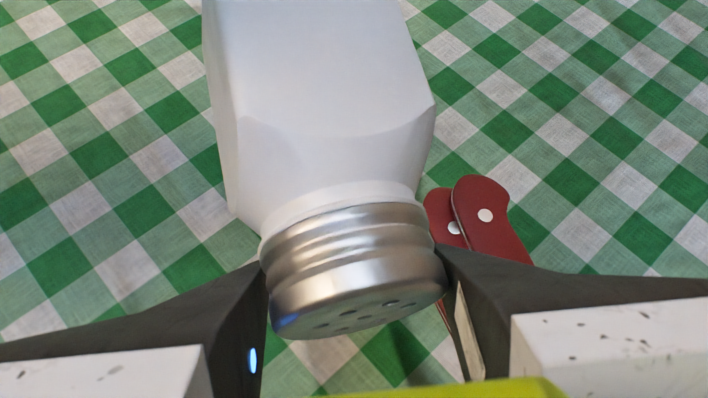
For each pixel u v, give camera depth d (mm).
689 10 375
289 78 107
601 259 272
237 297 95
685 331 66
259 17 113
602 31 360
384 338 247
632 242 278
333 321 108
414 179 117
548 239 277
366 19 121
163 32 341
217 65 123
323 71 111
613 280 86
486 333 86
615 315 70
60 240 264
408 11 361
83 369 67
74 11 347
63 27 339
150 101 312
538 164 301
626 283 83
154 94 314
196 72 325
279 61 109
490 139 309
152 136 299
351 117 107
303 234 102
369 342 245
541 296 80
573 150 307
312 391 233
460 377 239
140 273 257
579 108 324
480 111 319
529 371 66
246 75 105
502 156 303
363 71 114
